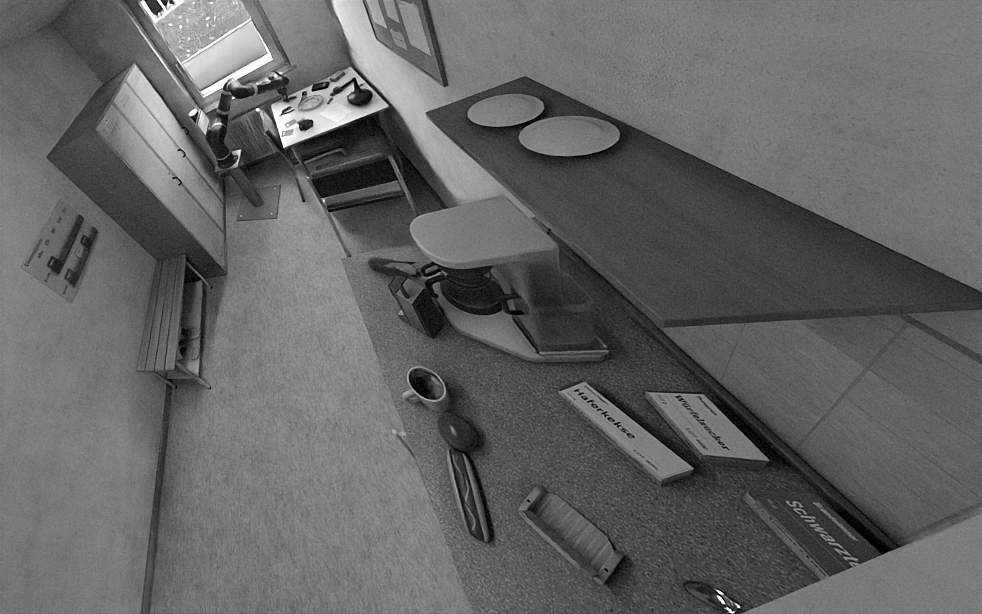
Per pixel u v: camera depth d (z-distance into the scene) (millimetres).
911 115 278
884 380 375
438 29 977
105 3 2672
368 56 1929
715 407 583
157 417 1981
